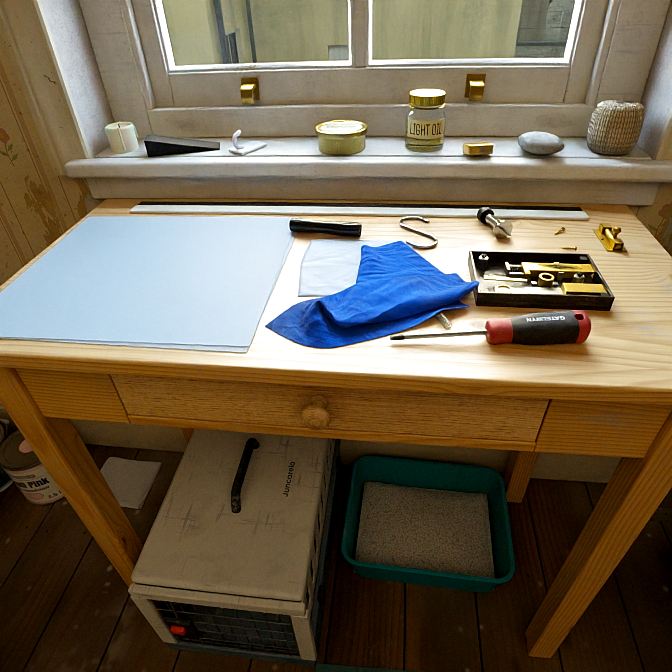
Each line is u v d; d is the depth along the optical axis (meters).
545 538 1.127
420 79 0.837
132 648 0.972
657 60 0.744
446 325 0.524
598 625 0.971
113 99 0.896
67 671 0.940
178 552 0.831
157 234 0.743
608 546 0.655
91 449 1.391
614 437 0.532
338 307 0.562
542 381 0.461
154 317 0.566
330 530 1.084
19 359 0.527
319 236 0.720
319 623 0.943
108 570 1.104
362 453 1.271
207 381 0.553
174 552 0.831
